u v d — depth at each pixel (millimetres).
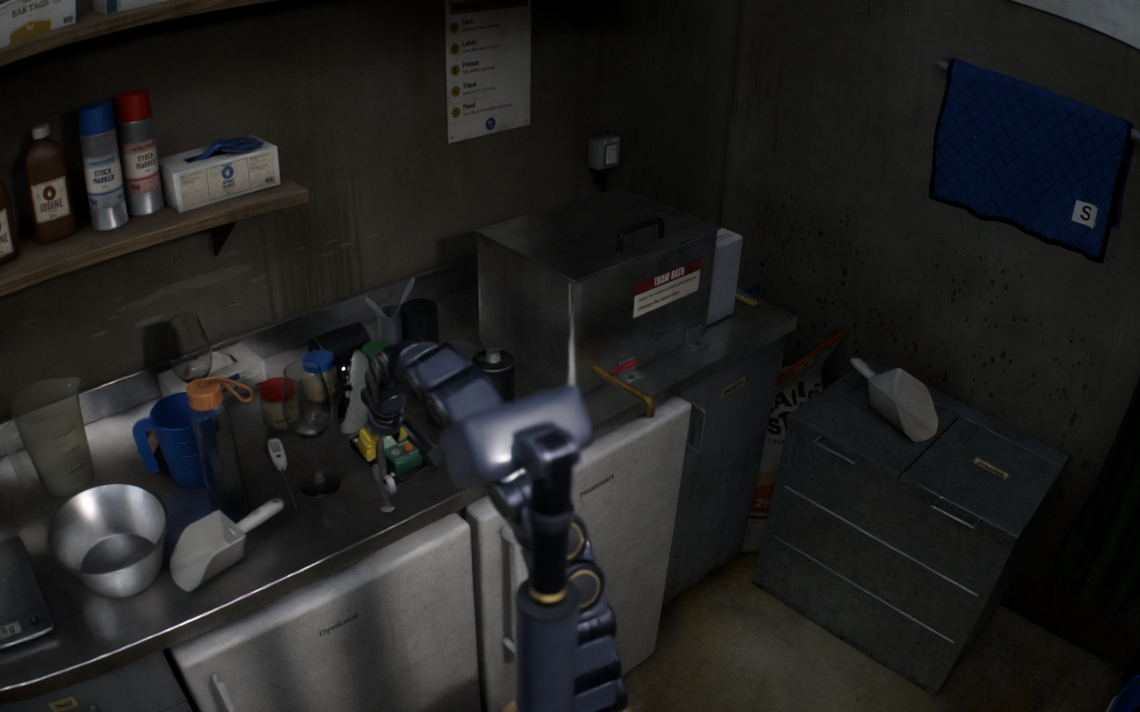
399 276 1904
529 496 787
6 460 1320
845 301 2423
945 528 1823
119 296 1443
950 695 1947
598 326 1594
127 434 1443
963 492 1812
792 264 2532
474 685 1576
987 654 2066
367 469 1411
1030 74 1774
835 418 2085
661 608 2130
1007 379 2073
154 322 1516
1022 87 1710
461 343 1648
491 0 1781
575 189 2193
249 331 1671
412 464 1401
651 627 2019
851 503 2028
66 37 993
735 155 2569
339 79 1609
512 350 1718
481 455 583
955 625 1857
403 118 1751
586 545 811
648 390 1665
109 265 1407
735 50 2438
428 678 1462
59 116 1231
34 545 1139
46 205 1167
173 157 1357
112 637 1007
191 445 1278
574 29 1981
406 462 1390
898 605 1989
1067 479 1982
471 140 1900
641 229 1724
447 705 1540
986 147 1830
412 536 1346
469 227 1994
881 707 1943
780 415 2287
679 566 2102
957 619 1849
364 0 1575
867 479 1970
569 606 646
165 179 1320
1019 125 1752
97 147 1177
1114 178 1578
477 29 1787
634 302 1643
